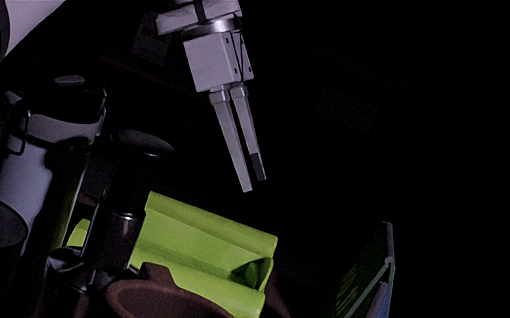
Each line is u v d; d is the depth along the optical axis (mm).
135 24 4129
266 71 3701
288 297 1380
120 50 3950
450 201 4904
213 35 1169
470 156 5909
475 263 4205
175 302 859
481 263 4231
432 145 5846
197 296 858
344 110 3735
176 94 4957
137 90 4807
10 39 682
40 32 5158
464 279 3990
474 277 4044
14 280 991
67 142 959
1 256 753
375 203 4483
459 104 7238
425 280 3833
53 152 957
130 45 4075
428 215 4577
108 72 4911
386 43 6166
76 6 5959
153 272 875
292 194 3833
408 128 6024
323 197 3816
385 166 5076
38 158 957
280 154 3808
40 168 960
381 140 3737
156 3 5548
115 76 4188
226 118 1175
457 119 6721
